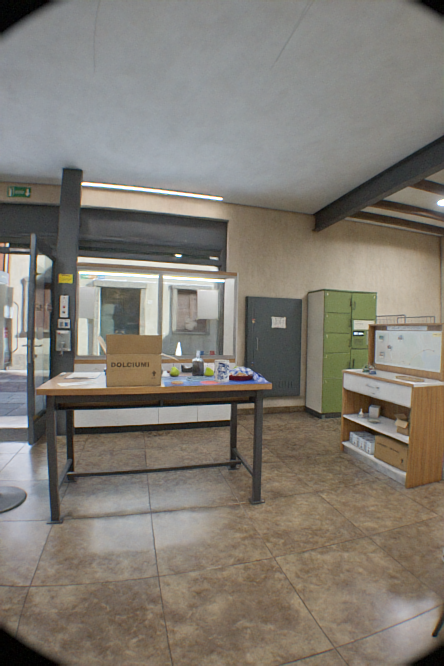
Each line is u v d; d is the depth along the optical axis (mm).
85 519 1996
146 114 2652
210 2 1572
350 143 3030
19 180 3826
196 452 3275
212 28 1769
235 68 2120
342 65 2036
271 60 2033
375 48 1847
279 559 1689
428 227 5221
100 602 1320
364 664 998
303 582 1507
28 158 3301
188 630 1204
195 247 4659
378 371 3283
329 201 4516
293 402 5001
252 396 2317
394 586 1439
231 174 3792
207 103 2516
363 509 2203
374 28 1681
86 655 1010
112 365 2033
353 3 1511
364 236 5349
